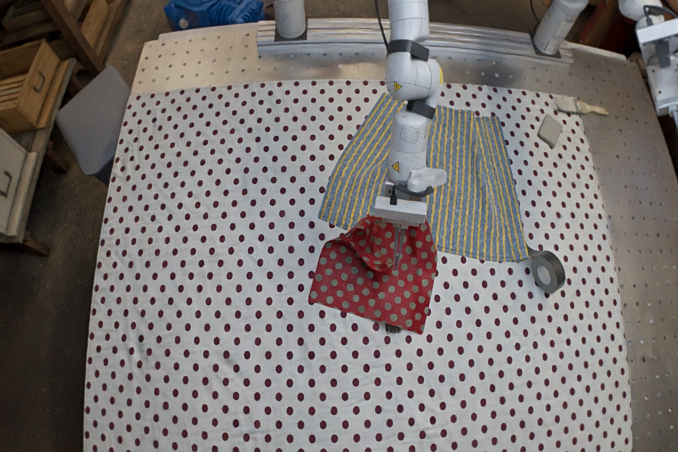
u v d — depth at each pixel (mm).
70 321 1673
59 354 1629
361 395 875
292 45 1116
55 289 1712
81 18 2047
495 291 940
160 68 1115
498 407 868
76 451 1514
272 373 885
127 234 968
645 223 1000
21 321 1664
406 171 700
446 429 855
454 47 1124
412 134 663
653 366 888
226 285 937
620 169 1045
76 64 1935
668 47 504
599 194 1019
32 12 1551
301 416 861
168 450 832
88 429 835
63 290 1712
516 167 1032
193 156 1028
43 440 1516
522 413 863
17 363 1607
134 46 2116
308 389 877
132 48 2112
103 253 954
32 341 1640
